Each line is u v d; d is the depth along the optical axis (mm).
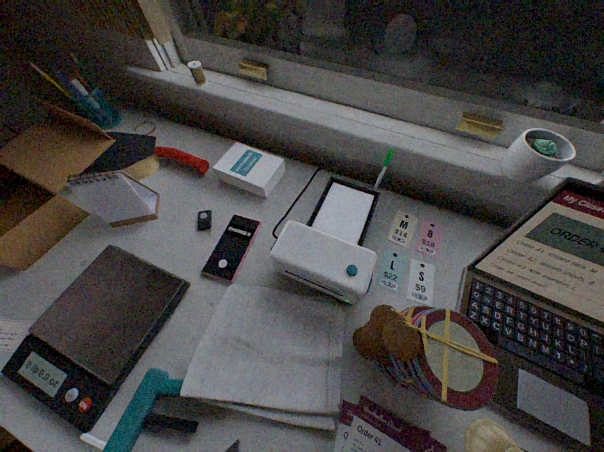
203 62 595
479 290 430
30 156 500
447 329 261
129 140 575
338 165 637
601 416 339
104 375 345
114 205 466
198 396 325
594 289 369
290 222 408
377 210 536
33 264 467
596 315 392
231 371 362
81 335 372
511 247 389
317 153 632
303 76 515
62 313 389
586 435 328
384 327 259
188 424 330
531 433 340
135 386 366
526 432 340
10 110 795
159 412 350
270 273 460
